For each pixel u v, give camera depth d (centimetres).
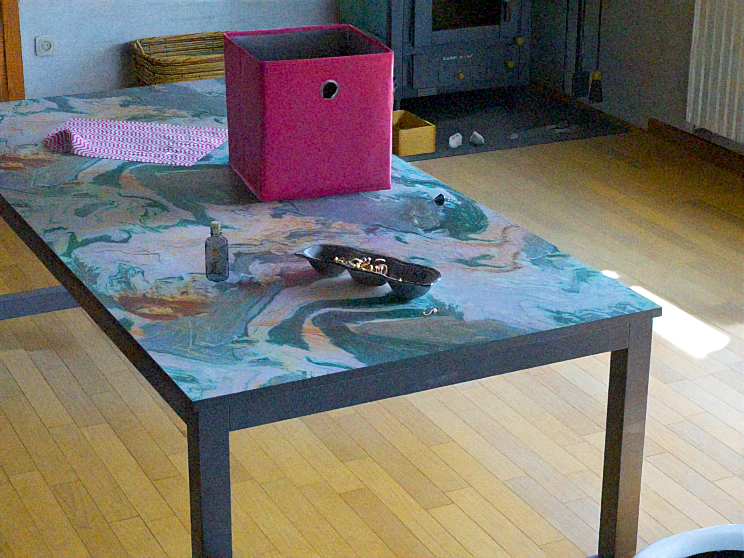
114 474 359.0
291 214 308.2
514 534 335.3
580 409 391.3
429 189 323.2
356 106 314.0
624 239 506.2
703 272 479.3
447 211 310.4
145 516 341.5
